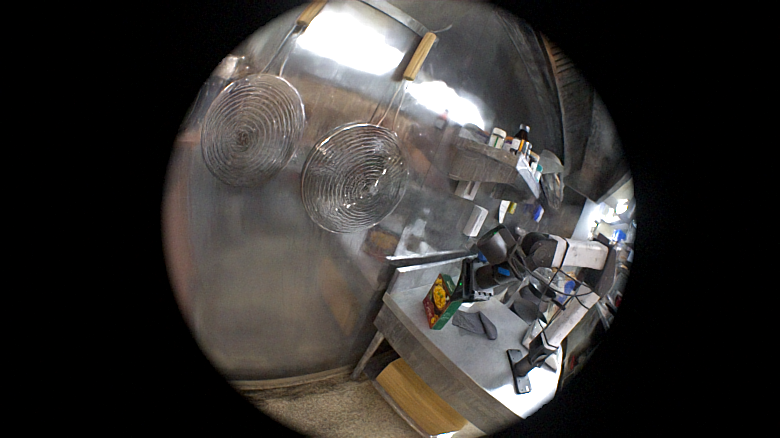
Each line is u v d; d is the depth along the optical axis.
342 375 0.832
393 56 0.280
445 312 0.479
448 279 0.560
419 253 0.654
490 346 0.475
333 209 0.387
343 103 0.289
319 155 0.315
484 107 0.503
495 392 0.291
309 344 0.553
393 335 0.572
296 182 0.312
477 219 0.727
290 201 0.320
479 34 0.331
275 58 0.168
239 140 0.160
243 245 0.287
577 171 1.779
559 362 0.365
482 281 0.387
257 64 0.155
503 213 0.995
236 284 0.300
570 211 1.948
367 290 0.586
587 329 1.055
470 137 0.512
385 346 0.972
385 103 0.334
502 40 0.383
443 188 0.565
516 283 0.866
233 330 0.323
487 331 0.533
